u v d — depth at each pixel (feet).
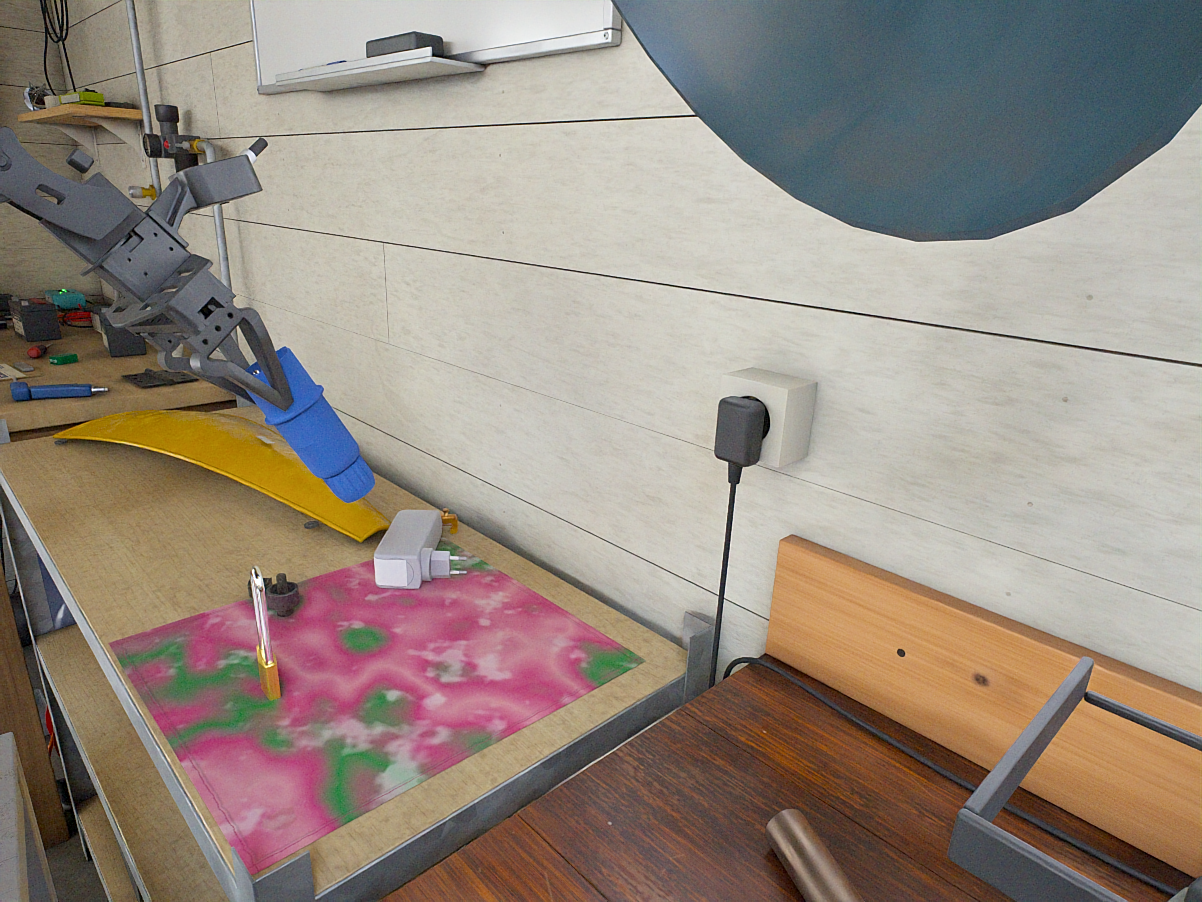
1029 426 1.673
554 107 2.535
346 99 3.498
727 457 2.022
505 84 2.688
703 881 1.511
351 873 1.653
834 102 0.438
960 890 1.515
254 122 4.276
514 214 2.796
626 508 2.683
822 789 1.759
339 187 3.714
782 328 2.075
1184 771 1.534
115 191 1.528
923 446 1.856
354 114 3.474
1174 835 1.571
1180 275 1.428
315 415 1.903
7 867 1.960
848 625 2.039
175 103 5.126
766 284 2.082
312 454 1.933
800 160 0.449
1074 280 1.554
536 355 2.873
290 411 1.868
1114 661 1.631
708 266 2.211
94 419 4.505
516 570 2.979
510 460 3.138
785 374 2.098
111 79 6.064
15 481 3.622
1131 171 1.450
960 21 0.388
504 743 2.052
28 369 5.009
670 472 2.492
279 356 1.933
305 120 3.830
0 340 5.916
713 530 2.408
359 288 3.780
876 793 1.753
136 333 1.842
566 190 2.573
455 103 2.917
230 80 4.396
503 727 2.108
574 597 2.799
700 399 2.336
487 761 1.985
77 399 4.489
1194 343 1.434
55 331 6.001
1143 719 0.628
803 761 1.844
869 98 0.423
